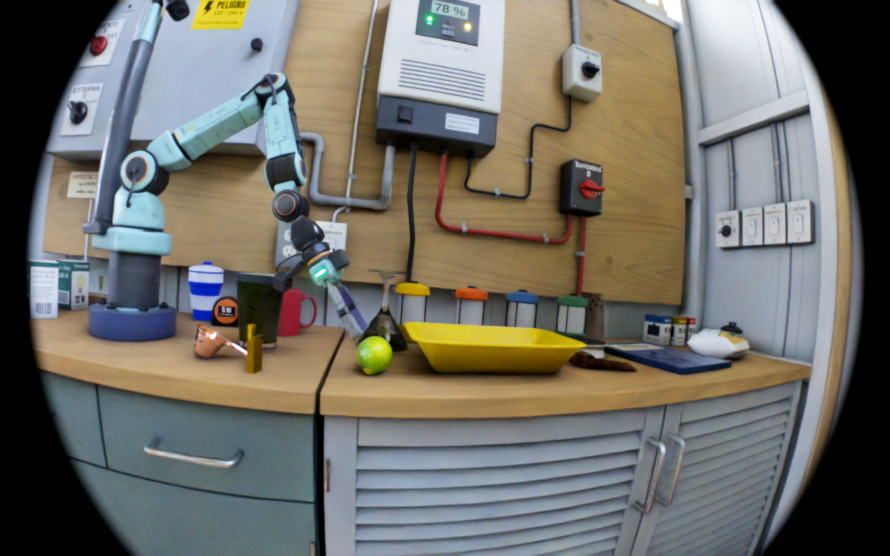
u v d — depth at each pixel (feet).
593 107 3.499
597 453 1.701
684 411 1.834
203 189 2.721
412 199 2.908
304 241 1.633
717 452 1.937
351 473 1.440
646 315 3.418
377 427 1.465
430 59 2.713
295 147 1.683
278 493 1.370
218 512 1.306
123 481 1.200
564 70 3.349
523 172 3.325
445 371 1.814
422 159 3.123
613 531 1.759
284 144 1.686
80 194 2.420
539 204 3.361
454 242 3.188
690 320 3.265
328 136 2.948
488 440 1.570
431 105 2.745
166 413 1.267
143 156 1.643
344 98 2.971
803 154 2.512
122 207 1.586
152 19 1.737
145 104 2.268
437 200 2.975
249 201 2.813
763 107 2.816
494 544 1.590
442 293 3.399
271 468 1.366
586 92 3.279
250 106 1.863
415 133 2.724
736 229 3.254
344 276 2.990
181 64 2.326
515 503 1.630
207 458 1.203
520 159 3.318
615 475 1.750
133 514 1.202
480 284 3.241
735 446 1.985
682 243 3.766
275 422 1.374
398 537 1.485
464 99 2.775
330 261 1.665
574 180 3.168
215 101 2.407
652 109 3.681
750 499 2.087
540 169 3.363
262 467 1.358
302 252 1.674
